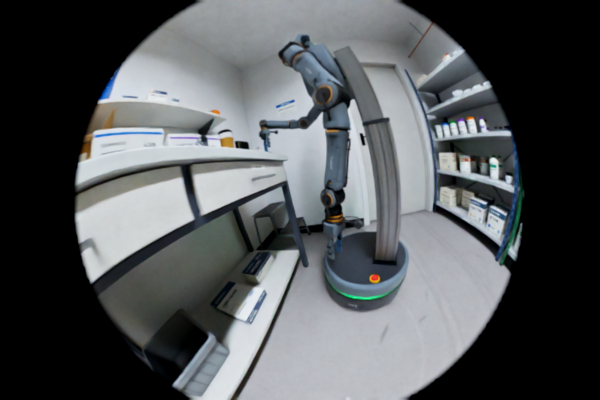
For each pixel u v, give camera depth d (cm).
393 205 42.5
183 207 19.4
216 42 42.4
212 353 15.5
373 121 36.7
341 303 53.7
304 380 15.9
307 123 78.6
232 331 34.2
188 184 22.5
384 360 15.3
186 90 49.3
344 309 53.4
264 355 30.4
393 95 92.5
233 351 23.2
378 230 49.2
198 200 24.3
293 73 107.1
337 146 31.4
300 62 26.1
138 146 10.0
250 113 134.9
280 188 154.0
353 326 40.9
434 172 98.3
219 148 29.0
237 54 77.4
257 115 133.9
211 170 27.9
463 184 67.2
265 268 77.9
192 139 26.8
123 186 6.6
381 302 42.1
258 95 125.1
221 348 20.3
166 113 33.3
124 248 5.4
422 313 27.1
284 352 32.8
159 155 13.0
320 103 27.9
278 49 88.7
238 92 117.3
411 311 32.6
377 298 41.0
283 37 66.9
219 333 31.4
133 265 6.6
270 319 43.3
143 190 10.8
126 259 5.6
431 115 73.2
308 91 42.7
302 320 52.4
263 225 148.6
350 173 129.7
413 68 57.7
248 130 140.4
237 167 38.2
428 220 97.7
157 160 12.7
